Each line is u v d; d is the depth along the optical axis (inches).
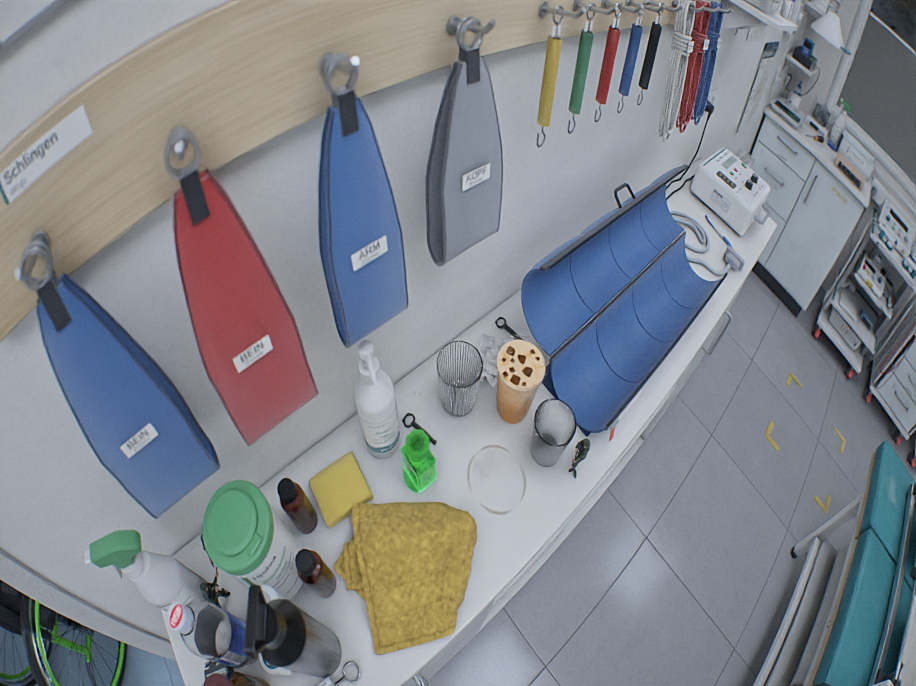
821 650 32.30
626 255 38.80
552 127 29.98
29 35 6.35
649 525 63.18
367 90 17.62
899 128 63.41
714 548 60.93
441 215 24.51
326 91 16.23
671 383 35.76
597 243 36.65
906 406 66.41
